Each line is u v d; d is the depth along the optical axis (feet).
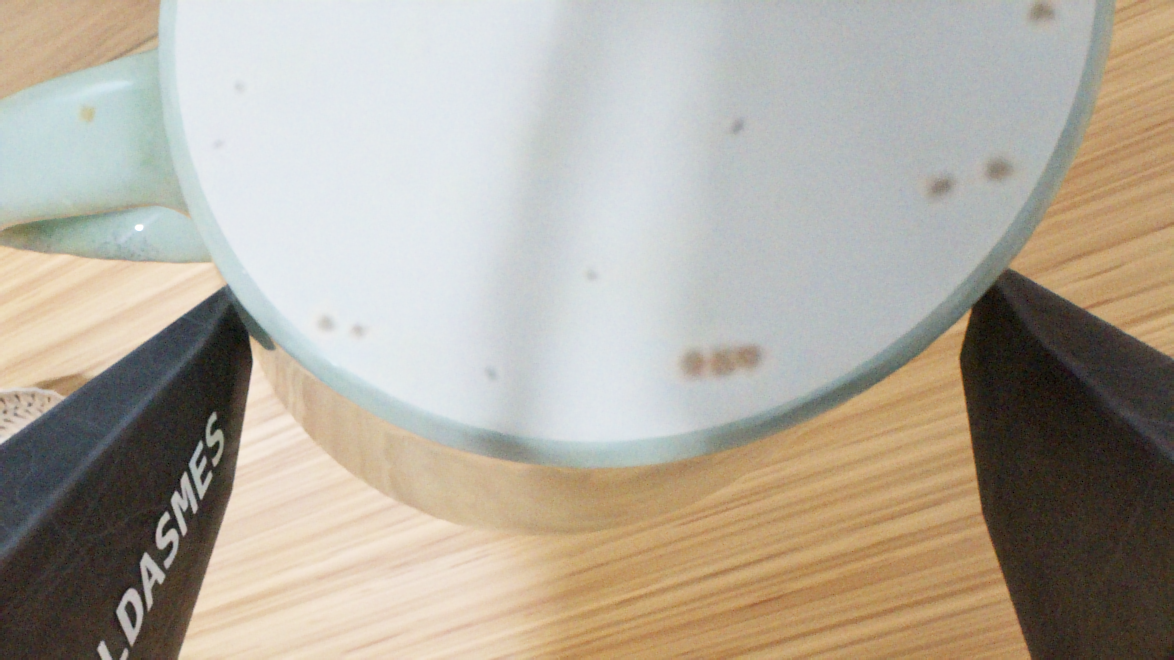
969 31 0.274
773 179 0.284
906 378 0.818
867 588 0.842
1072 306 0.320
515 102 0.299
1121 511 0.276
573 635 0.916
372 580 0.966
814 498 0.847
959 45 0.274
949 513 0.819
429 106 0.304
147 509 0.356
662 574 0.888
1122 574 0.277
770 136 0.284
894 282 0.279
